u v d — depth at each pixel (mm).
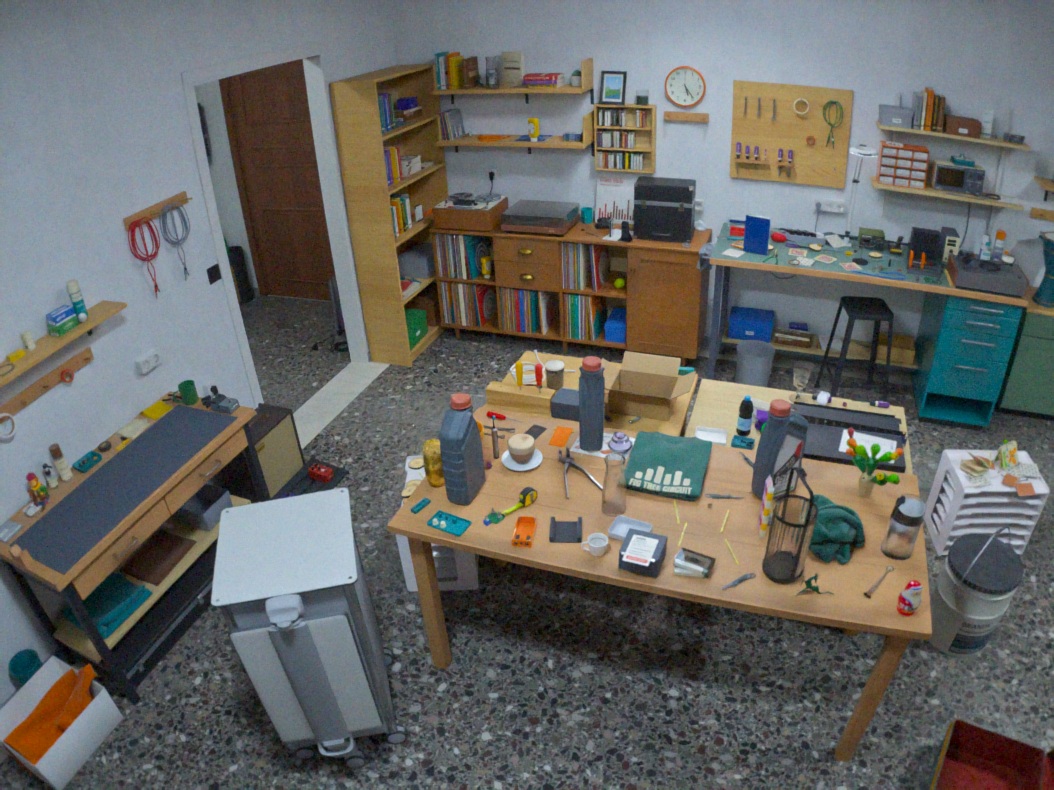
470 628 2914
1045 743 2095
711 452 2567
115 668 2439
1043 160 3454
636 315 4512
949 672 2464
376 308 4736
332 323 5580
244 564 2045
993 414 3970
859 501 2270
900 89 3617
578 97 4368
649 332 4548
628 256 4330
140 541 2534
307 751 2346
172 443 2852
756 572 2042
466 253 4769
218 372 3586
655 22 3955
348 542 2118
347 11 4039
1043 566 2858
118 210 2801
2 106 2146
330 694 2054
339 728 2142
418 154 4908
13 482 2464
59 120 2407
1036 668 2389
